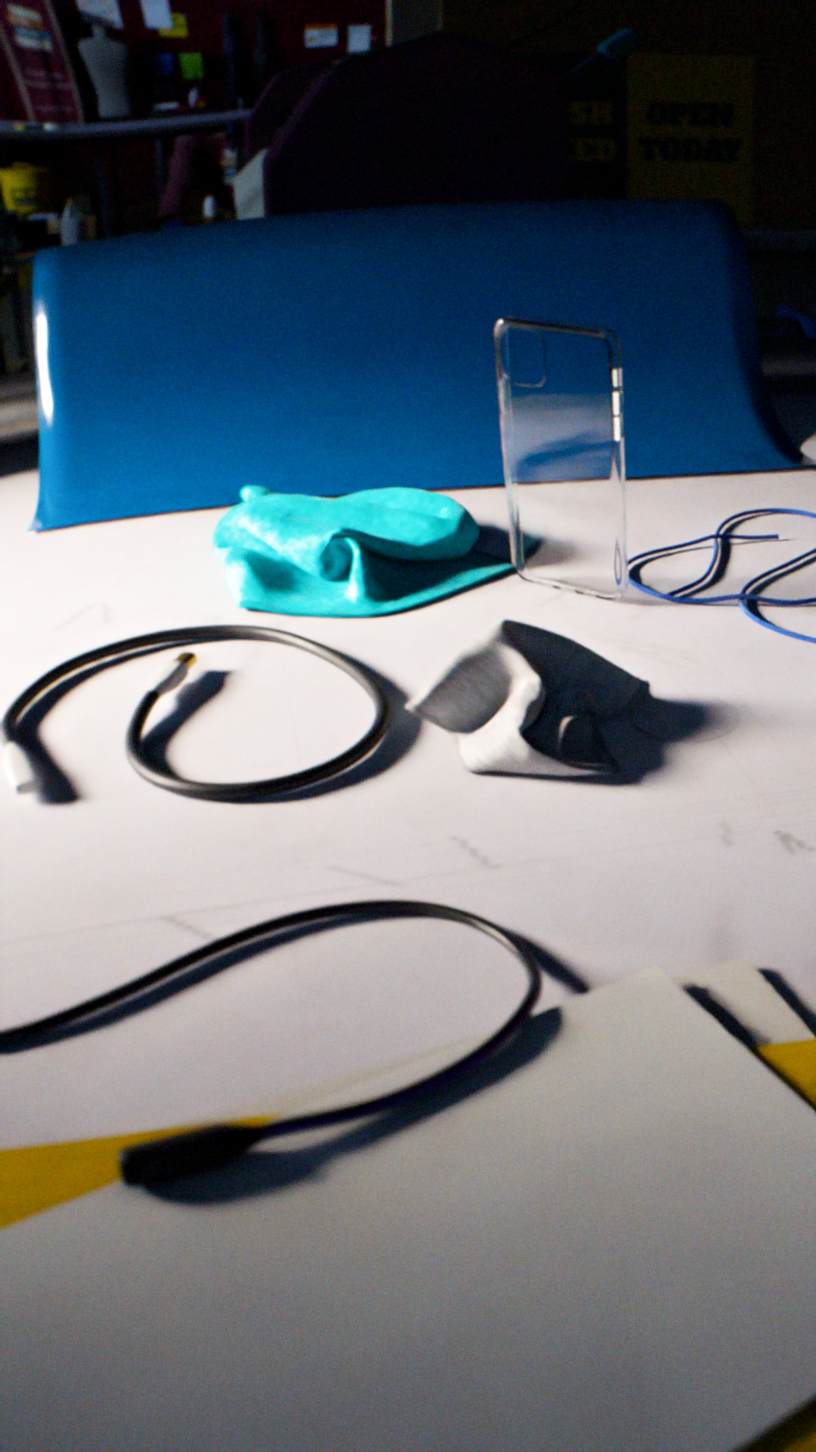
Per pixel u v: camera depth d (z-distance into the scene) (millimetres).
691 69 4052
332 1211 361
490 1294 341
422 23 3754
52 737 598
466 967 475
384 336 999
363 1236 354
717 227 1093
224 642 694
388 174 1291
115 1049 426
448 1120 393
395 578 777
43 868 510
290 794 568
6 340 5549
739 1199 374
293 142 1229
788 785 605
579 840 553
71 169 10751
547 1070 414
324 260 973
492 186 1342
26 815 541
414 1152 381
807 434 1121
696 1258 355
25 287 6944
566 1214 365
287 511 786
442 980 467
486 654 611
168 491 901
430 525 789
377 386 1000
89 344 913
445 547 790
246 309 955
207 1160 365
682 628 752
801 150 4346
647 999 447
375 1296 338
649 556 846
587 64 1459
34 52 9926
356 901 495
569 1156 383
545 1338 331
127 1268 339
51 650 678
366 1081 405
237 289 950
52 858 516
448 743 616
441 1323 333
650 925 504
